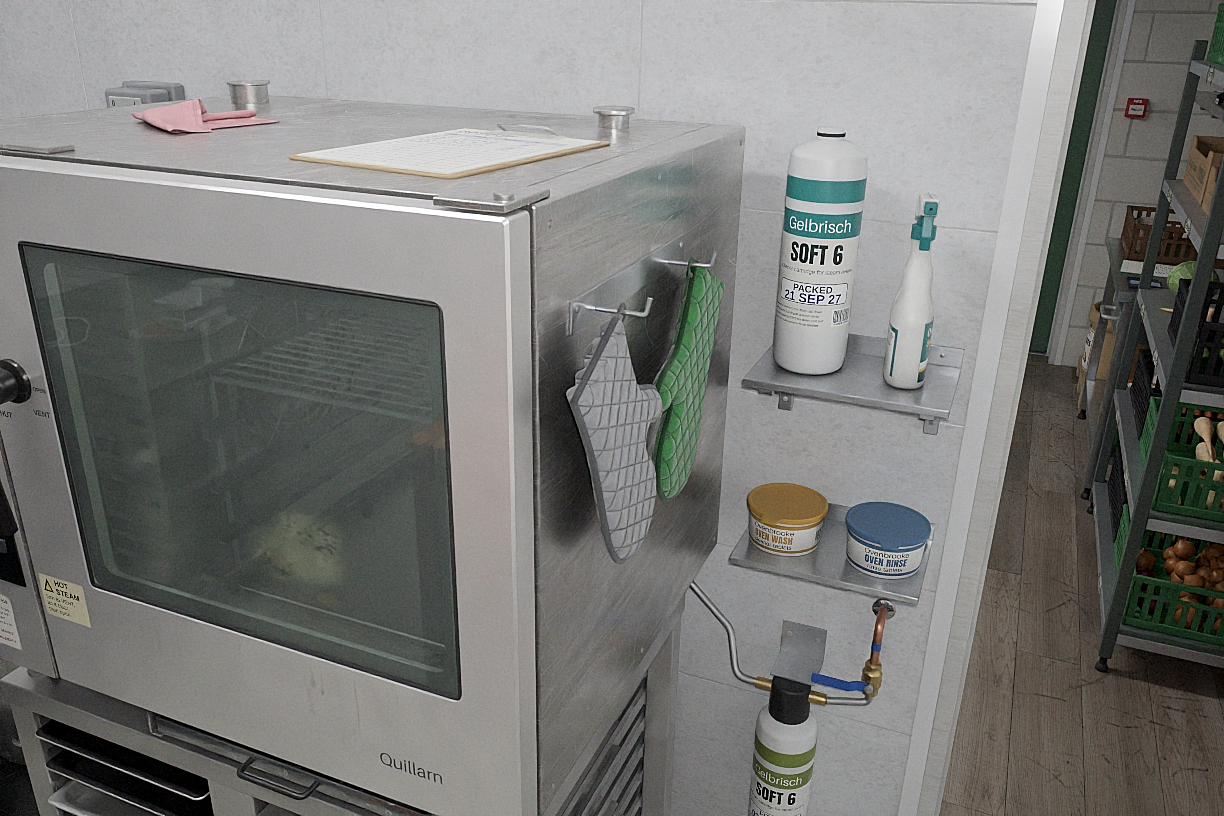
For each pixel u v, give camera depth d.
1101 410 3.783
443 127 1.354
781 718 1.720
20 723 1.494
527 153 1.109
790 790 1.753
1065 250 5.348
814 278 1.385
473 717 1.040
